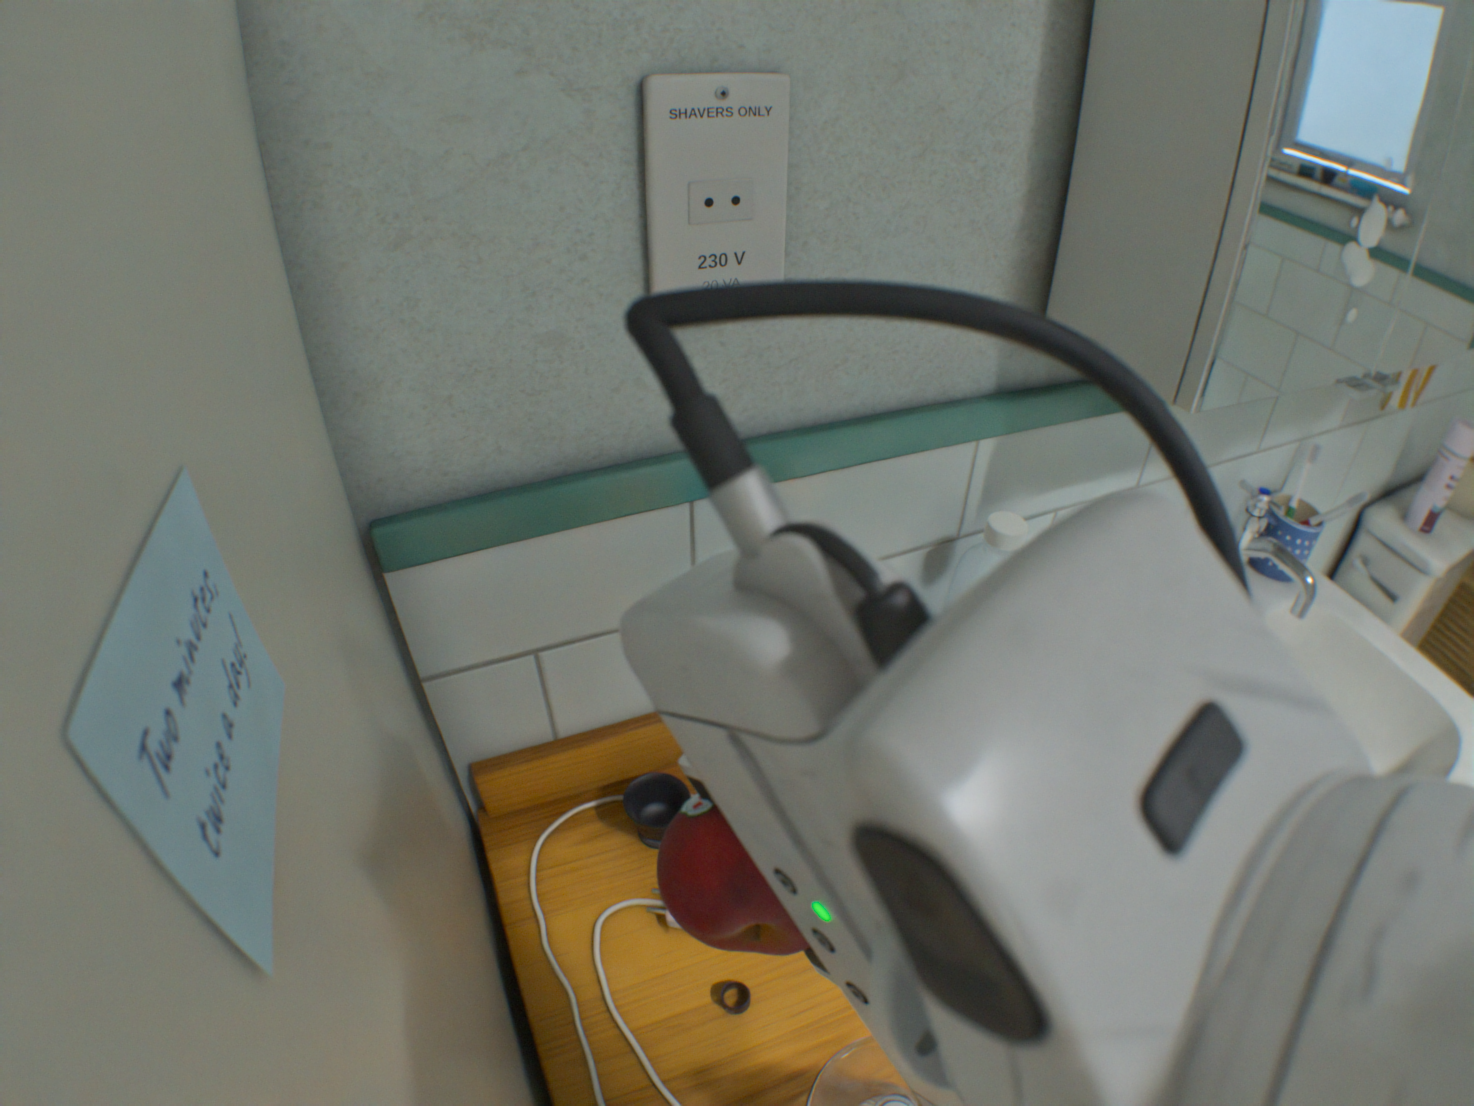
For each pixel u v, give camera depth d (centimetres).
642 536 52.3
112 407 12.8
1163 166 40.3
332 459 40.1
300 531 28.8
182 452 16.7
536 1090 46.0
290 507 27.8
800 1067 45.0
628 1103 42.9
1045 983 6.7
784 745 12.7
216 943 11.8
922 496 60.9
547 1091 51.3
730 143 38.7
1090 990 6.7
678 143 37.7
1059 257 51.5
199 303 19.5
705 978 50.4
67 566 10.1
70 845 8.2
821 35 37.5
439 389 41.8
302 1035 14.0
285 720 20.8
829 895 15.6
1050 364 59.7
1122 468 70.3
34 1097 5.5
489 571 49.0
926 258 49.2
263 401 26.2
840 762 8.1
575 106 35.4
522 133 35.3
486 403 43.5
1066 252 50.7
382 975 22.1
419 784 43.3
